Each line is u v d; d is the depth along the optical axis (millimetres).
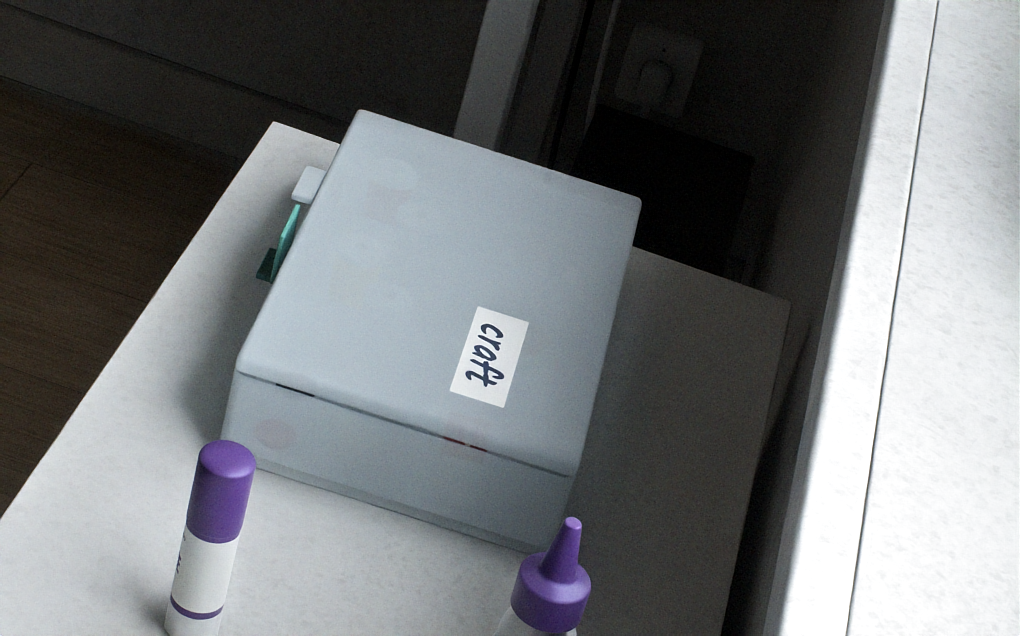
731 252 2804
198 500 991
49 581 1042
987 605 811
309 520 1124
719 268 2212
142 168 2796
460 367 1152
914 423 893
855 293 962
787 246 1965
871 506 841
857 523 831
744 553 1344
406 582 1106
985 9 1243
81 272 2590
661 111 2688
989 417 911
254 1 2769
